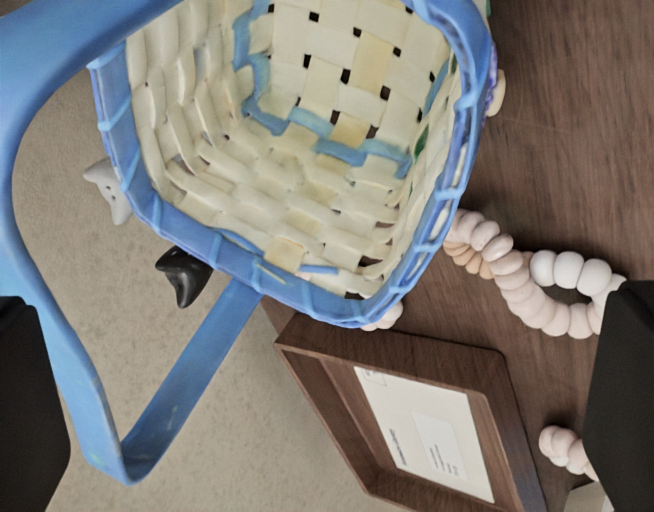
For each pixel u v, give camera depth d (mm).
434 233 249
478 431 560
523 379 481
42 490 92
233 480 656
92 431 219
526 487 547
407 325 508
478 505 660
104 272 497
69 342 161
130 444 276
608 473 92
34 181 441
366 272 327
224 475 644
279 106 377
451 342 492
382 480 720
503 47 300
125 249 511
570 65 290
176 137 330
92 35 122
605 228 344
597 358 95
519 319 434
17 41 118
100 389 190
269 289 320
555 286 394
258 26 338
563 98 303
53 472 96
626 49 272
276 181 352
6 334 83
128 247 513
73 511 500
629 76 280
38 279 137
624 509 87
